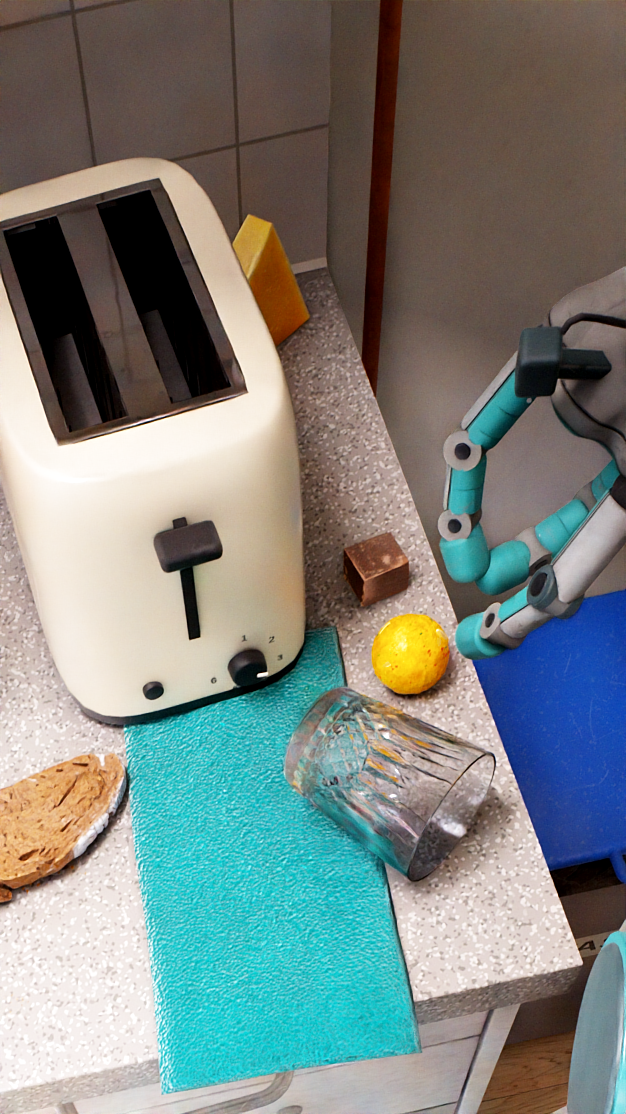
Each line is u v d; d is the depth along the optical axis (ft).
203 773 2.565
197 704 2.602
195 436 2.096
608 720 3.957
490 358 3.525
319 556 2.774
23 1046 2.381
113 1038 2.370
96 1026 2.383
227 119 2.773
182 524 2.156
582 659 4.055
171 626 2.379
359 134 2.894
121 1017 2.386
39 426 2.139
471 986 2.344
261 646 2.500
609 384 1.888
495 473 3.917
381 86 2.729
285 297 2.941
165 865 2.491
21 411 2.157
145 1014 2.383
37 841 2.489
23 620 2.781
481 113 2.906
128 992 2.405
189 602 2.324
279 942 2.404
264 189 2.930
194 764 2.576
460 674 2.618
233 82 2.706
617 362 1.876
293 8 2.600
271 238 2.780
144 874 2.488
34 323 2.278
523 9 2.722
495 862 2.440
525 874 2.424
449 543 2.324
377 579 2.650
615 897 4.159
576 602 2.126
